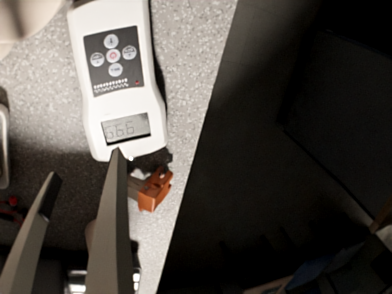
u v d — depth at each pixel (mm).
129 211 343
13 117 224
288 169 1859
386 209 831
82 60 198
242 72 1326
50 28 197
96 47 197
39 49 203
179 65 262
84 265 331
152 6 221
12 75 203
